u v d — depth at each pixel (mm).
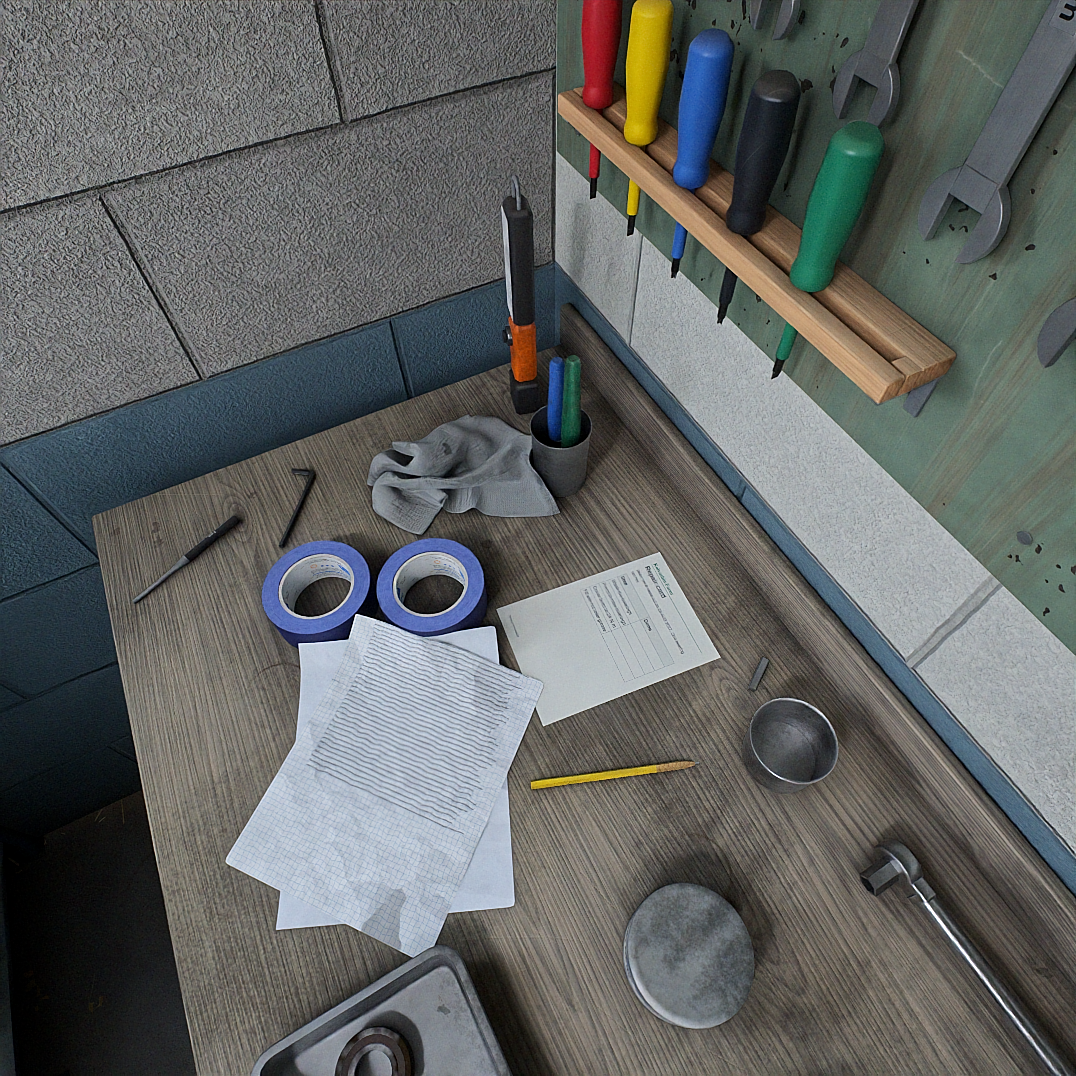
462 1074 572
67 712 1256
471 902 643
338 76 704
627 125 571
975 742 615
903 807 682
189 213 735
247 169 729
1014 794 596
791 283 476
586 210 867
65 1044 1325
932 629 608
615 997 601
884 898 639
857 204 415
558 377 771
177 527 885
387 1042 570
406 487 882
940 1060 572
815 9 431
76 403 832
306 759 717
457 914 638
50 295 731
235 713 748
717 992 556
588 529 871
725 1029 587
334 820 684
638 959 569
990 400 428
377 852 667
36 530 939
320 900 645
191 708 752
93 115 636
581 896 644
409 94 748
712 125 500
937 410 466
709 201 545
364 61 705
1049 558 435
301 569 805
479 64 758
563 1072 573
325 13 660
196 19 619
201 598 827
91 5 581
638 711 740
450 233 895
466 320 1012
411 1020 593
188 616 814
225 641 795
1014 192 368
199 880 658
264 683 766
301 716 743
